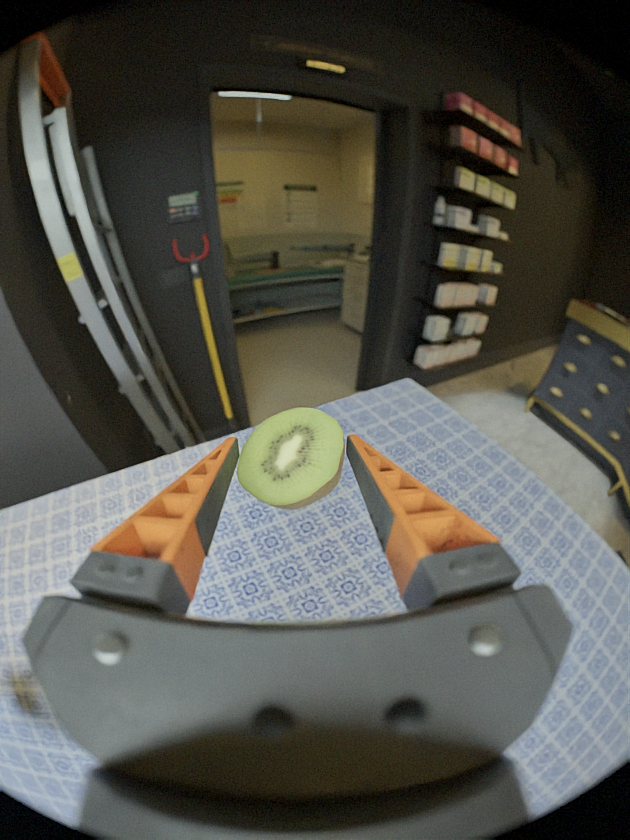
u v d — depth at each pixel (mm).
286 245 2963
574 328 1319
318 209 2753
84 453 559
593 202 1441
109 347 571
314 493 123
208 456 120
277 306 3078
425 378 2115
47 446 499
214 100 1109
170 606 52
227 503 442
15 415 419
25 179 266
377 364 1888
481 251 1237
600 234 1911
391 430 565
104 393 794
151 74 299
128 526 70
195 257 952
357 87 538
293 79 483
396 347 1773
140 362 660
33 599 271
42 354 423
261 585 337
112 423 792
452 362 1780
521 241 1531
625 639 145
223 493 110
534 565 312
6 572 293
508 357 2580
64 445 520
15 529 364
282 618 300
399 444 534
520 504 404
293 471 132
